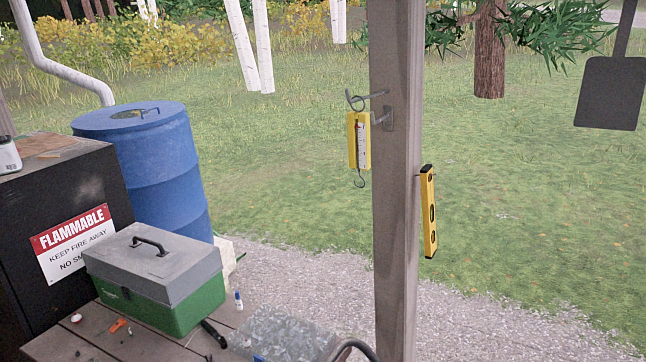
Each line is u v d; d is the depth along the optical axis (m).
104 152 1.459
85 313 1.434
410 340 1.164
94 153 1.429
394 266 1.042
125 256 1.351
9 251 1.256
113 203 1.519
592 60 0.651
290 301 2.718
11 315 1.329
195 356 1.228
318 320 2.544
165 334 1.317
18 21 1.936
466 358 2.214
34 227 1.304
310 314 2.596
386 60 0.848
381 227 1.017
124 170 2.029
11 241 1.256
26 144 1.530
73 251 1.420
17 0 1.904
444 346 2.297
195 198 2.320
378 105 0.895
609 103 0.656
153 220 2.163
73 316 1.379
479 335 2.351
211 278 1.357
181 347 1.263
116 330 1.348
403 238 0.996
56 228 1.360
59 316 1.417
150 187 2.099
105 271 1.355
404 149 0.904
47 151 1.453
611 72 0.643
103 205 1.486
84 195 1.423
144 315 1.343
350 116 0.770
